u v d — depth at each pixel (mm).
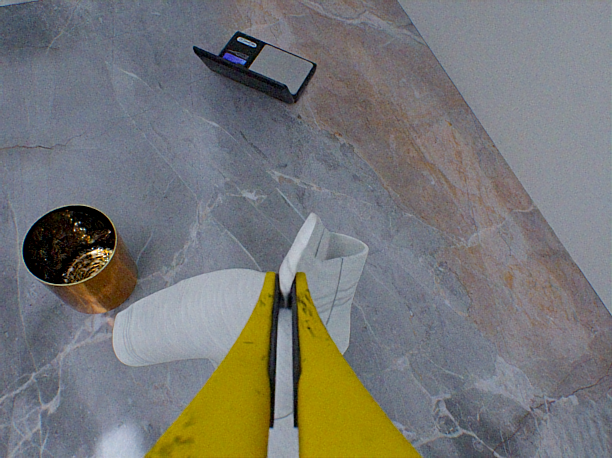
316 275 185
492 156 632
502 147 629
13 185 535
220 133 599
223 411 85
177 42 659
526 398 494
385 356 497
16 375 449
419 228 571
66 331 472
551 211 584
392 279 537
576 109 507
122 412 445
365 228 562
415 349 504
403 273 542
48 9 658
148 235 527
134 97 609
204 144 589
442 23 665
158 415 448
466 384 494
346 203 574
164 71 633
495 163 628
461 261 557
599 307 551
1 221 515
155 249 521
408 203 585
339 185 585
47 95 595
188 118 604
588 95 489
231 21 689
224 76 641
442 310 527
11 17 644
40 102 589
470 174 615
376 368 490
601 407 499
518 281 554
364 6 736
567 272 567
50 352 462
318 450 77
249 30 685
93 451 429
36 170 547
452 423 475
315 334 115
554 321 537
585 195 530
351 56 685
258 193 567
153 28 665
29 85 598
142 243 522
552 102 533
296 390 103
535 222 593
